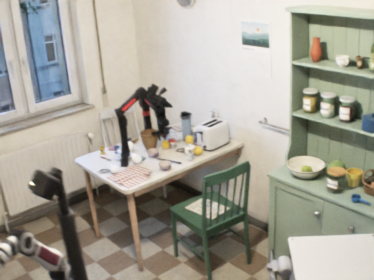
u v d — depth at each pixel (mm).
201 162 3466
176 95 4243
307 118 2878
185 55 3959
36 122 3974
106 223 4114
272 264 2053
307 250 2117
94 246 3780
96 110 4405
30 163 3981
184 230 3933
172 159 3509
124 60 4460
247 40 3339
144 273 3408
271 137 3473
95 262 3568
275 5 3041
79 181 4374
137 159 3445
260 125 3524
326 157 3078
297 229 2962
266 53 3239
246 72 3453
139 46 4463
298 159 3034
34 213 4226
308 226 2876
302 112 2953
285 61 3136
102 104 4432
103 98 4411
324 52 2826
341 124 2708
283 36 3078
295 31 2774
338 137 2949
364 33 2562
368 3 2508
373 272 1916
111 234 3939
